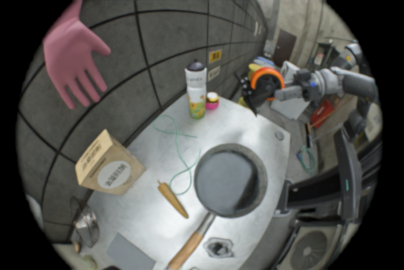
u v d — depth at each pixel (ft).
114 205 0.720
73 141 0.492
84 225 0.404
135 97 1.003
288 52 8.850
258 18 2.705
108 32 0.332
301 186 1.709
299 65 7.576
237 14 1.427
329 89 0.343
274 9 4.402
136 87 0.945
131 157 0.764
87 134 0.632
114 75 0.652
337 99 2.197
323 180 1.038
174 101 1.665
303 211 2.189
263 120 1.359
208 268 0.420
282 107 4.884
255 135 1.215
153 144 1.146
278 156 1.047
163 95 1.380
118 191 0.717
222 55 2.154
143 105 1.164
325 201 0.735
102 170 0.500
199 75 0.852
